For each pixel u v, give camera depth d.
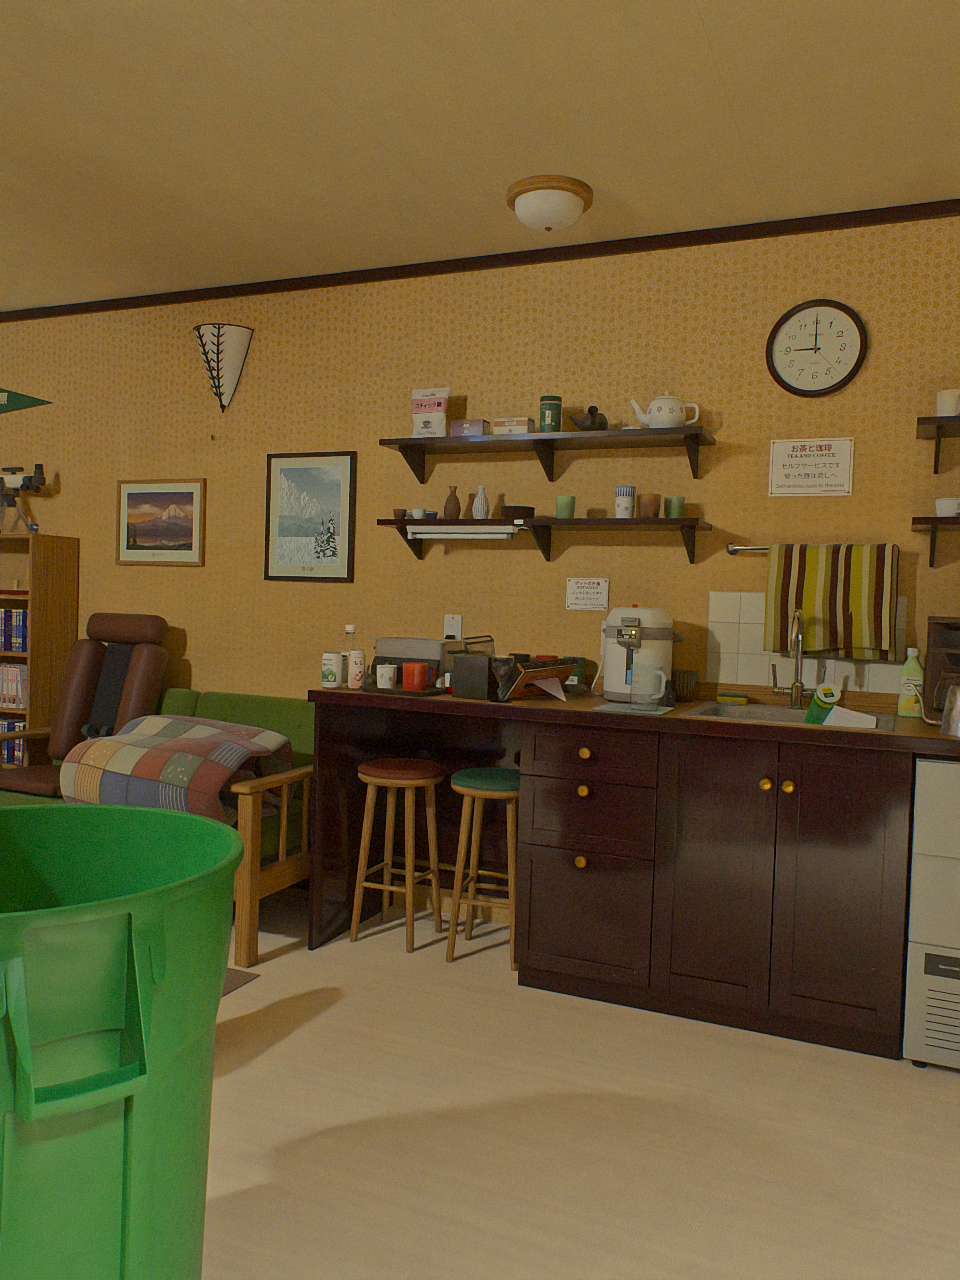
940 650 2.669
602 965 2.793
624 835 2.769
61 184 2.994
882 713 2.938
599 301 3.334
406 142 2.640
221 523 3.972
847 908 2.539
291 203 3.076
